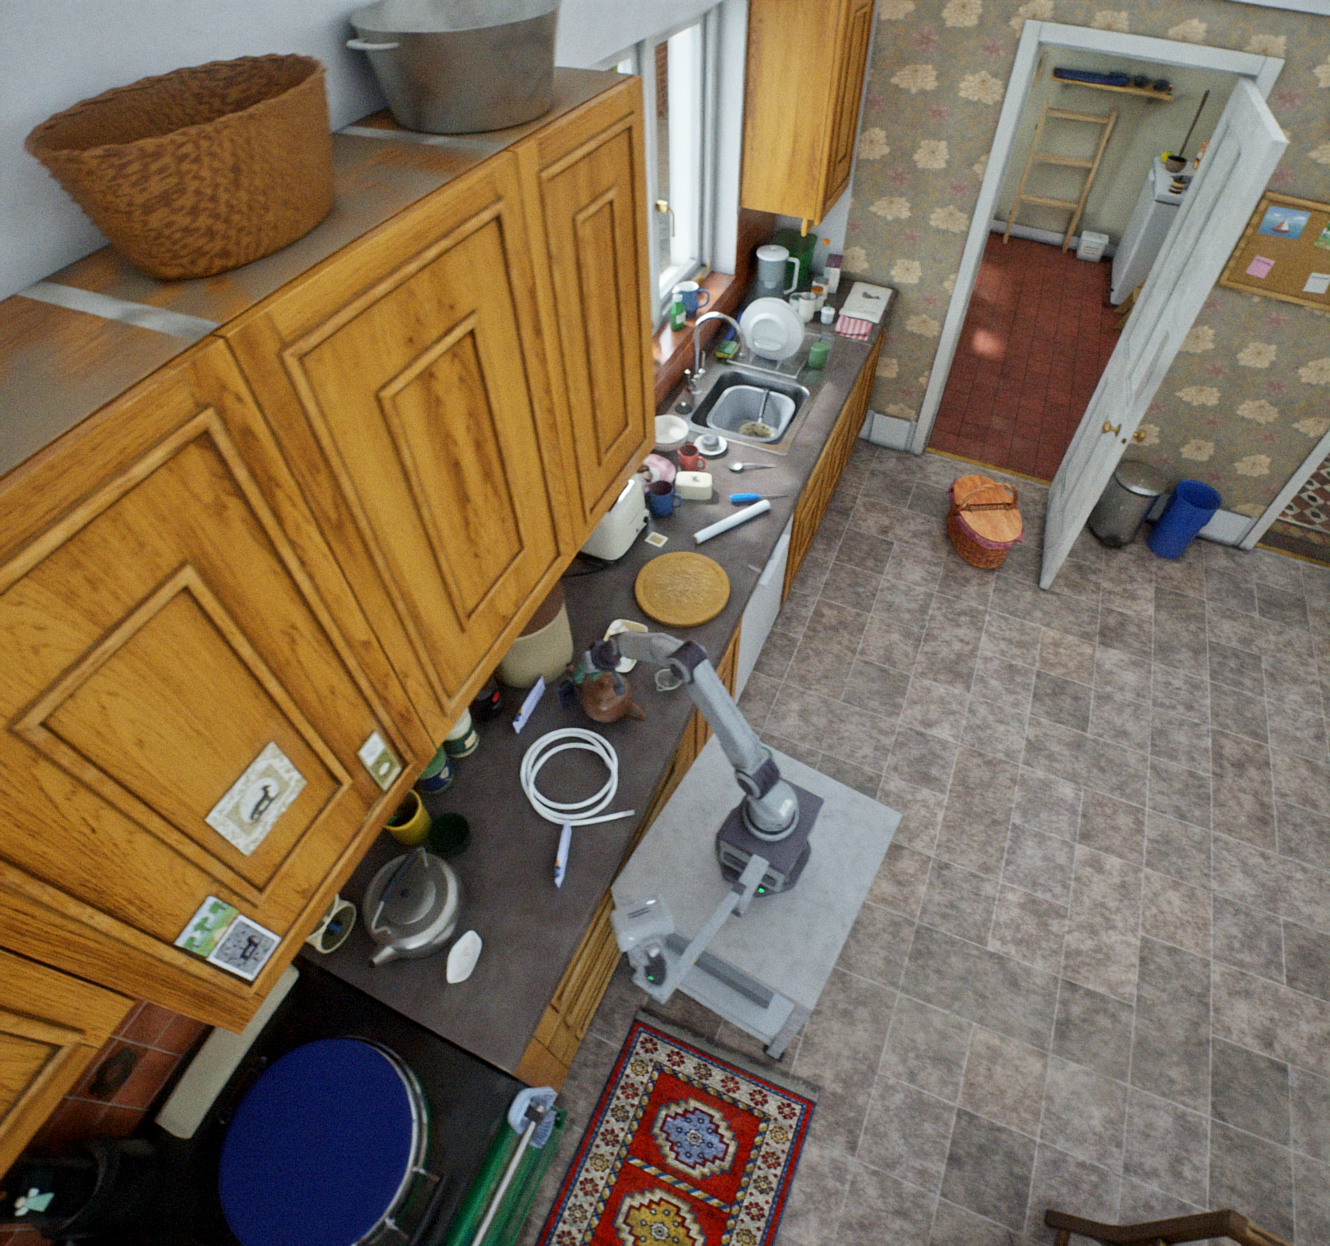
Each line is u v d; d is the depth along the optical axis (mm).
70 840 737
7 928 694
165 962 909
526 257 1183
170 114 858
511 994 1546
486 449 1263
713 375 2995
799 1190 2028
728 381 3055
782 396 2959
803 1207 2002
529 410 1352
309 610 979
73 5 761
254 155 756
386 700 1214
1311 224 2593
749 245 3249
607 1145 2096
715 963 2138
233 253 806
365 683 1134
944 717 3040
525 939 1620
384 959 1507
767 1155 2080
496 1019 1514
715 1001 2162
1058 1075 2205
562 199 1222
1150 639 3296
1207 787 2826
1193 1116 2121
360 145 1091
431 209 948
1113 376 3140
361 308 886
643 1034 2291
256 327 765
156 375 691
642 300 1623
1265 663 3209
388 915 1546
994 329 5000
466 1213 1403
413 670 1262
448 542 1245
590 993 2058
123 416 661
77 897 760
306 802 1095
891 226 3281
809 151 2716
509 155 1056
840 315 3287
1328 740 2954
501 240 1105
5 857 672
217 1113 1373
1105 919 2510
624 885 1761
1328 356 2891
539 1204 2004
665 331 2883
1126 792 2817
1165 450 3494
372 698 1163
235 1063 1440
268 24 978
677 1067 2231
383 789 1278
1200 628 3337
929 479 3981
